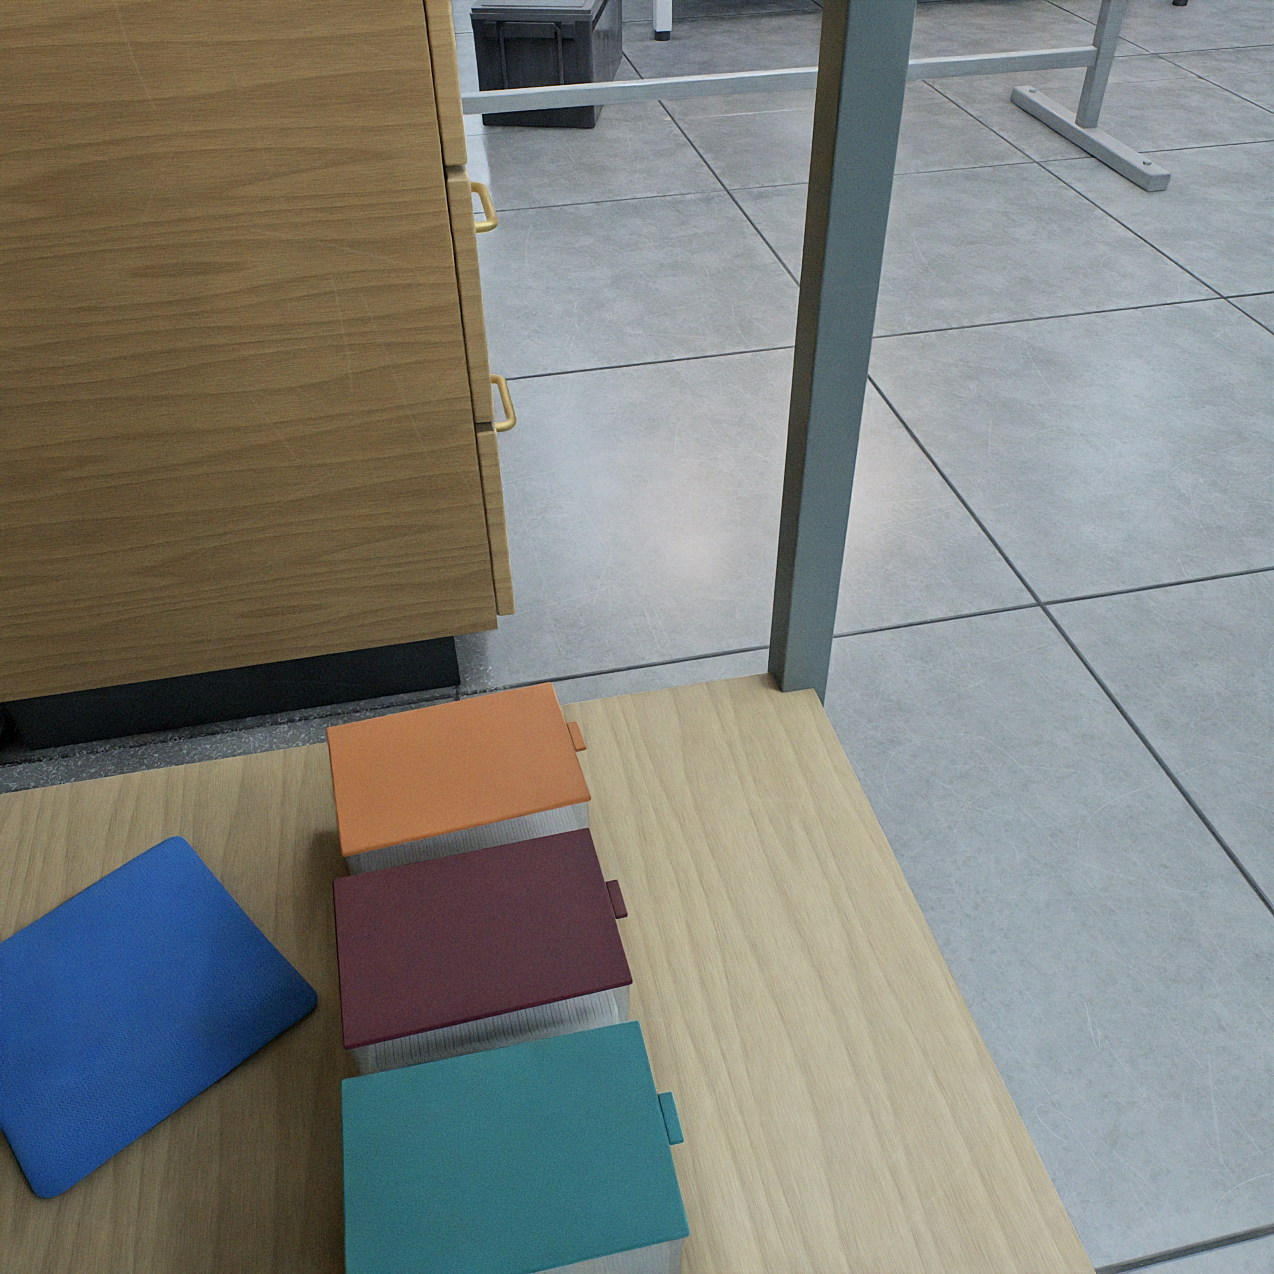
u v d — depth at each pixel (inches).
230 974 25.72
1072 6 119.93
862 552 49.58
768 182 82.70
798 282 70.11
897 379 60.94
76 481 34.04
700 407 58.95
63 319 30.97
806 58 106.36
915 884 36.48
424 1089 20.94
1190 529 50.63
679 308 67.53
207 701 41.40
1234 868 36.82
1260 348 63.13
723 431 57.16
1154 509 51.80
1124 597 47.13
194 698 41.19
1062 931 35.11
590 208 79.35
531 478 54.18
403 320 33.02
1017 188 81.36
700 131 91.25
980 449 55.70
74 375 32.01
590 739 31.56
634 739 31.54
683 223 77.17
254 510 35.94
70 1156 22.69
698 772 30.61
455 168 31.85
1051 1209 22.09
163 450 34.00
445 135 30.48
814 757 30.98
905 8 21.57
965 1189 22.39
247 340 32.42
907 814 38.63
